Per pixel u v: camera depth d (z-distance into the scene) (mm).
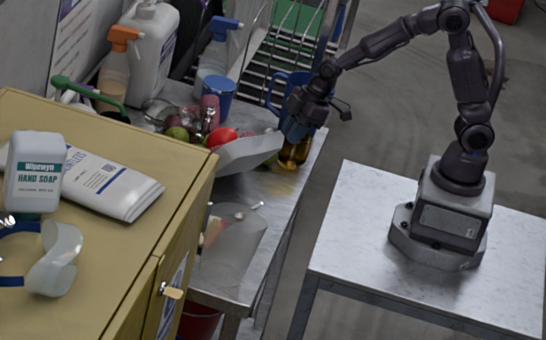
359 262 3183
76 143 2620
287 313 4440
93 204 2417
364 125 5681
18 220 2360
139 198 2449
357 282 3111
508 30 6913
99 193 2430
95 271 2284
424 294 3130
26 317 2142
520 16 7113
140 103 3565
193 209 2579
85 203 2422
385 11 6767
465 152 3167
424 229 3208
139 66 3515
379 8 6783
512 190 5488
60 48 3165
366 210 3389
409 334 4492
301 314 3178
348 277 3120
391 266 3199
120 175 2491
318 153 3595
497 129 5927
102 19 3483
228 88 3568
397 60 6305
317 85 3116
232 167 3269
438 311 3102
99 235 2376
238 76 4154
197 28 4310
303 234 4865
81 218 2408
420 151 5596
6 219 2144
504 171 5611
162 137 2712
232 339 3026
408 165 5472
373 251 3237
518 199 5436
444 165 3199
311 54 4363
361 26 6544
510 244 3405
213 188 3328
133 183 2477
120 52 3433
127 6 3706
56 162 2296
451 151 3205
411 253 3234
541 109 6201
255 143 3215
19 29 2829
